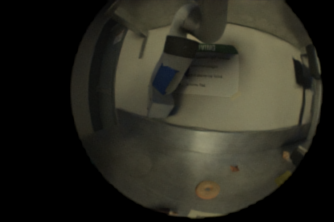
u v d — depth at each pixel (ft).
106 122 2.399
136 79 1.200
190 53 0.519
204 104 1.031
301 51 0.638
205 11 0.273
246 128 0.946
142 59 1.177
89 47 1.726
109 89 1.996
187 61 0.552
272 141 0.756
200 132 0.919
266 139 0.777
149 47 1.153
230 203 0.204
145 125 1.045
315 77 0.303
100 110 2.508
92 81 2.079
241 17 0.748
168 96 0.707
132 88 1.220
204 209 0.180
